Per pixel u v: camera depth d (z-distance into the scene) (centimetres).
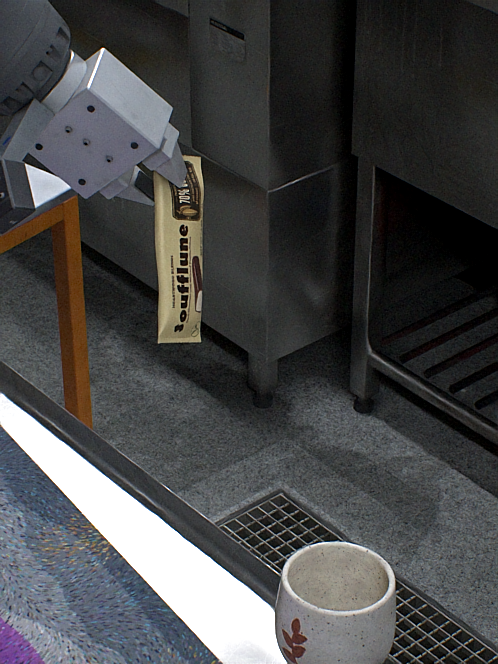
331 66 269.6
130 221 308.8
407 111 262.5
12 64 128.6
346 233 289.9
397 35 257.9
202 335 326.3
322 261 288.9
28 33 128.7
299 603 119.7
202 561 146.4
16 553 147.0
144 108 135.2
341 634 119.5
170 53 279.8
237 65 266.4
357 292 291.9
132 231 309.6
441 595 264.1
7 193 124.3
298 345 294.4
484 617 259.9
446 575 268.1
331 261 290.5
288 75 264.1
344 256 292.2
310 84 268.2
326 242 287.5
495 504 283.0
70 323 235.6
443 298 337.6
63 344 238.8
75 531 149.5
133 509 152.4
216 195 284.3
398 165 268.8
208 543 148.1
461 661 252.1
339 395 309.5
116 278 344.0
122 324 329.6
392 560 271.1
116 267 347.7
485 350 321.9
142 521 151.0
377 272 288.7
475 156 254.1
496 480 288.5
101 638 138.1
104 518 151.3
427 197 300.4
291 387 311.7
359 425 301.8
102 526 150.4
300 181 276.5
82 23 297.9
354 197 287.2
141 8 281.7
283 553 275.5
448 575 268.1
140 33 284.6
